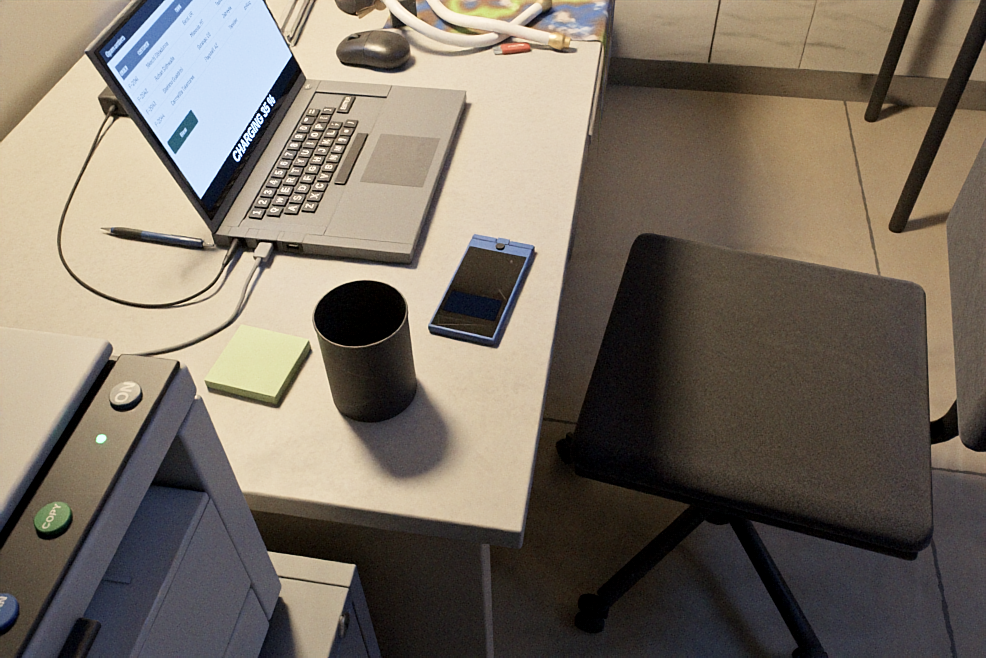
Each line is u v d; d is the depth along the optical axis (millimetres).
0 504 426
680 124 2417
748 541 1389
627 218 2145
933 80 2381
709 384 1172
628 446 1106
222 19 1007
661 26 2415
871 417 1126
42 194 1045
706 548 1522
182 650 542
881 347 1208
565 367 1819
